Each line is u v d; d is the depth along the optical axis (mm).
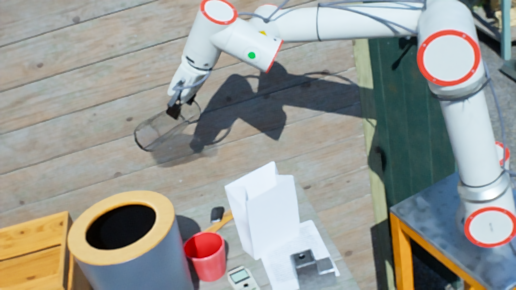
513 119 3394
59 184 1768
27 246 1677
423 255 2568
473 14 4375
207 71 1394
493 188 1309
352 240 2165
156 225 1362
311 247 1661
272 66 1779
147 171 1826
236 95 1791
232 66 1746
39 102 1641
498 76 3823
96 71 1646
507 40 3910
